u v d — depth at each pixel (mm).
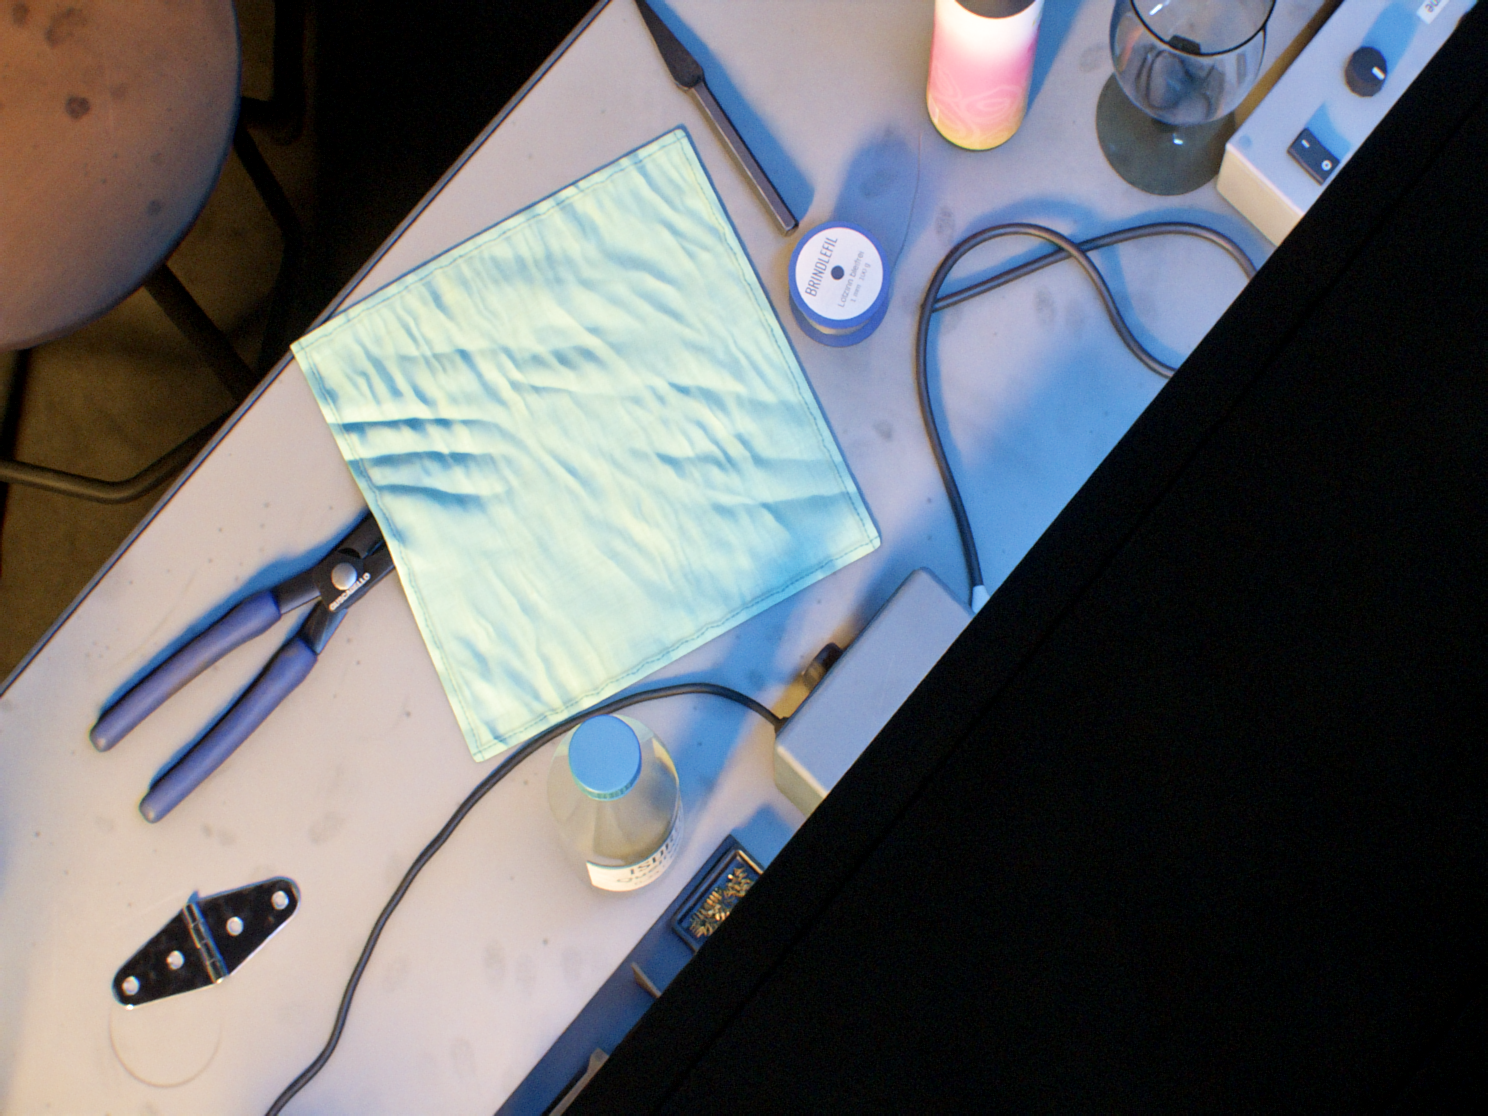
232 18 2182
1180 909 811
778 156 1799
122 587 1750
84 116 2165
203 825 1721
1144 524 832
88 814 1723
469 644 1740
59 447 2664
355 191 2709
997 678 824
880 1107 801
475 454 1762
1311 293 845
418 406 1768
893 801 817
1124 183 1794
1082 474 1759
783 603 1745
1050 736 820
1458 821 815
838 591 1746
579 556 1749
